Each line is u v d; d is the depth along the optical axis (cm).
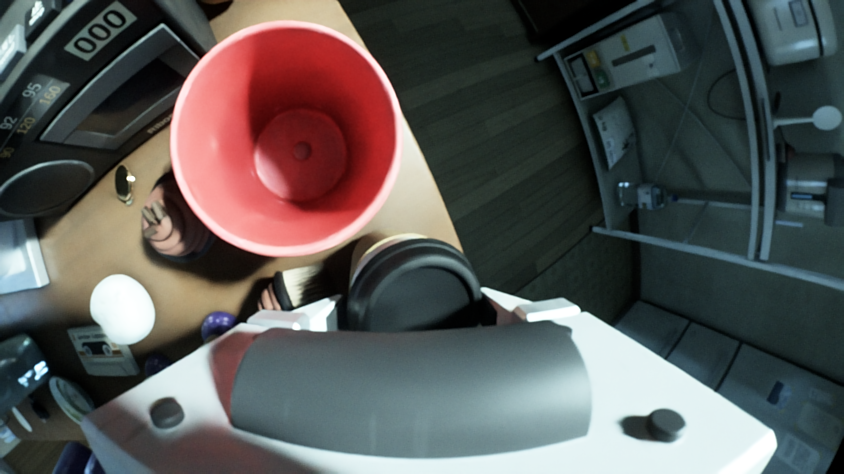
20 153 8.3
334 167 19.4
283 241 11.4
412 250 10.7
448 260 10.2
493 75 88.8
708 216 51.6
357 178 15.1
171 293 20.3
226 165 14.6
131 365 19.8
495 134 91.5
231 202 13.1
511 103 90.6
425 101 88.5
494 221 95.2
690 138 52.5
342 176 19.3
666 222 77.3
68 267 19.2
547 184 95.4
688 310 66.7
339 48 10.6
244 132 16.6
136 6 7.1
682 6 30.9
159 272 20.0
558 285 101.7
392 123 10.8
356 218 11.1
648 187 65.9
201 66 9.7
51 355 20.0
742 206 32.3
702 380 38.4
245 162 17.5
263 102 16.0
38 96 6.8
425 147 90.3
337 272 21.0
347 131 17.9
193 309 20.6
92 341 19.2
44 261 18.8
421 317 10.6
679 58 32.1
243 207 13.7
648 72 43.8
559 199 96.7
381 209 20.7
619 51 50.3
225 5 17.8
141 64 10.5
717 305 47.8
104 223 19.1
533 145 93.1
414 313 10.5
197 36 11.8
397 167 10.8
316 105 17.7
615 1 52.0
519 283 99.4
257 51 11.1
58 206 16.1
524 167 93.8
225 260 20.3
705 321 54.7
